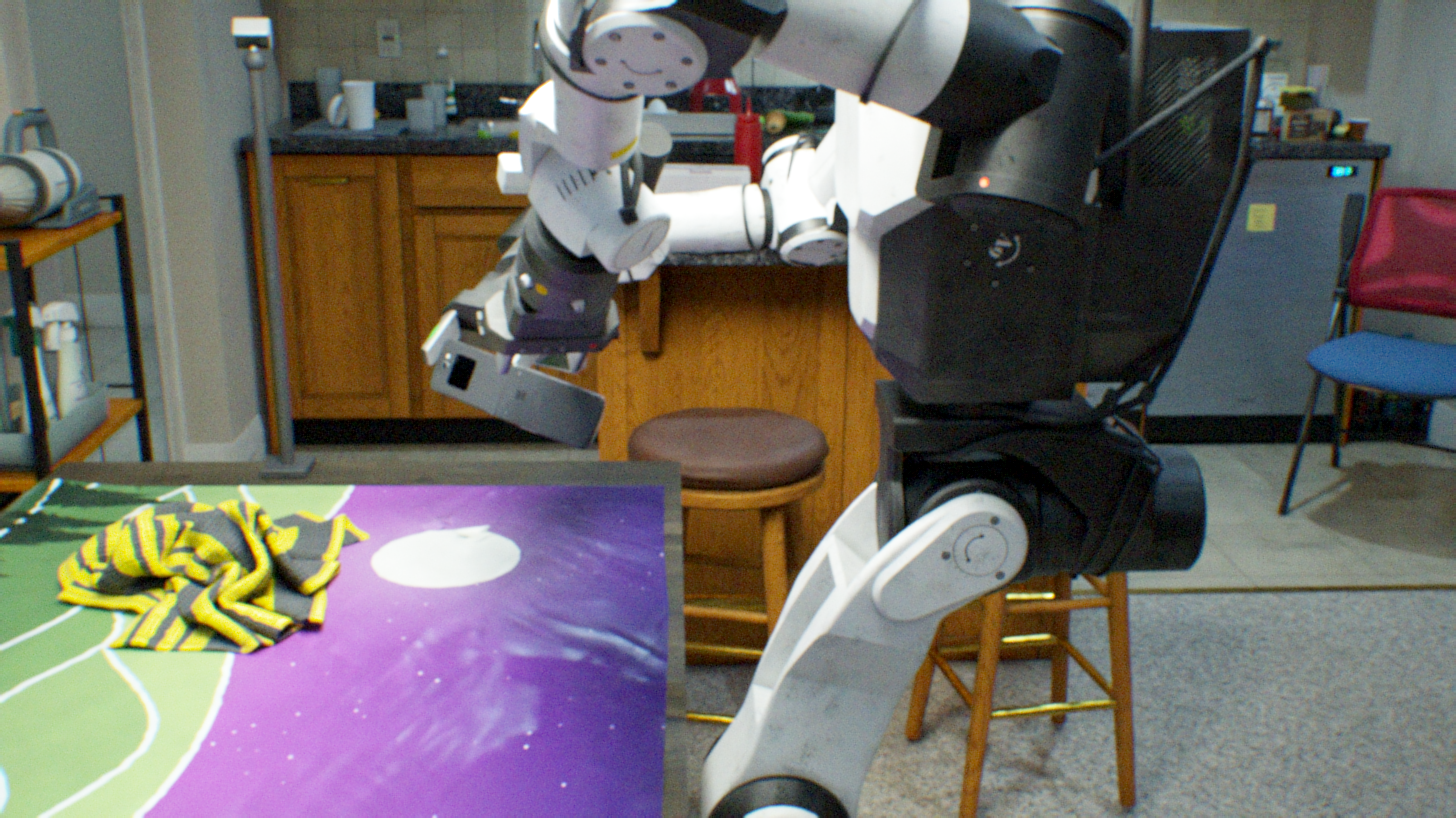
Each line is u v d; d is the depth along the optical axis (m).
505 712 1.311
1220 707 2.838
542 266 1.171
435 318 4.118
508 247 1.588
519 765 1.224
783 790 1.320
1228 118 1.121
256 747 1.247
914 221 1.125
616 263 1.124
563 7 0.912
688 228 1.613
